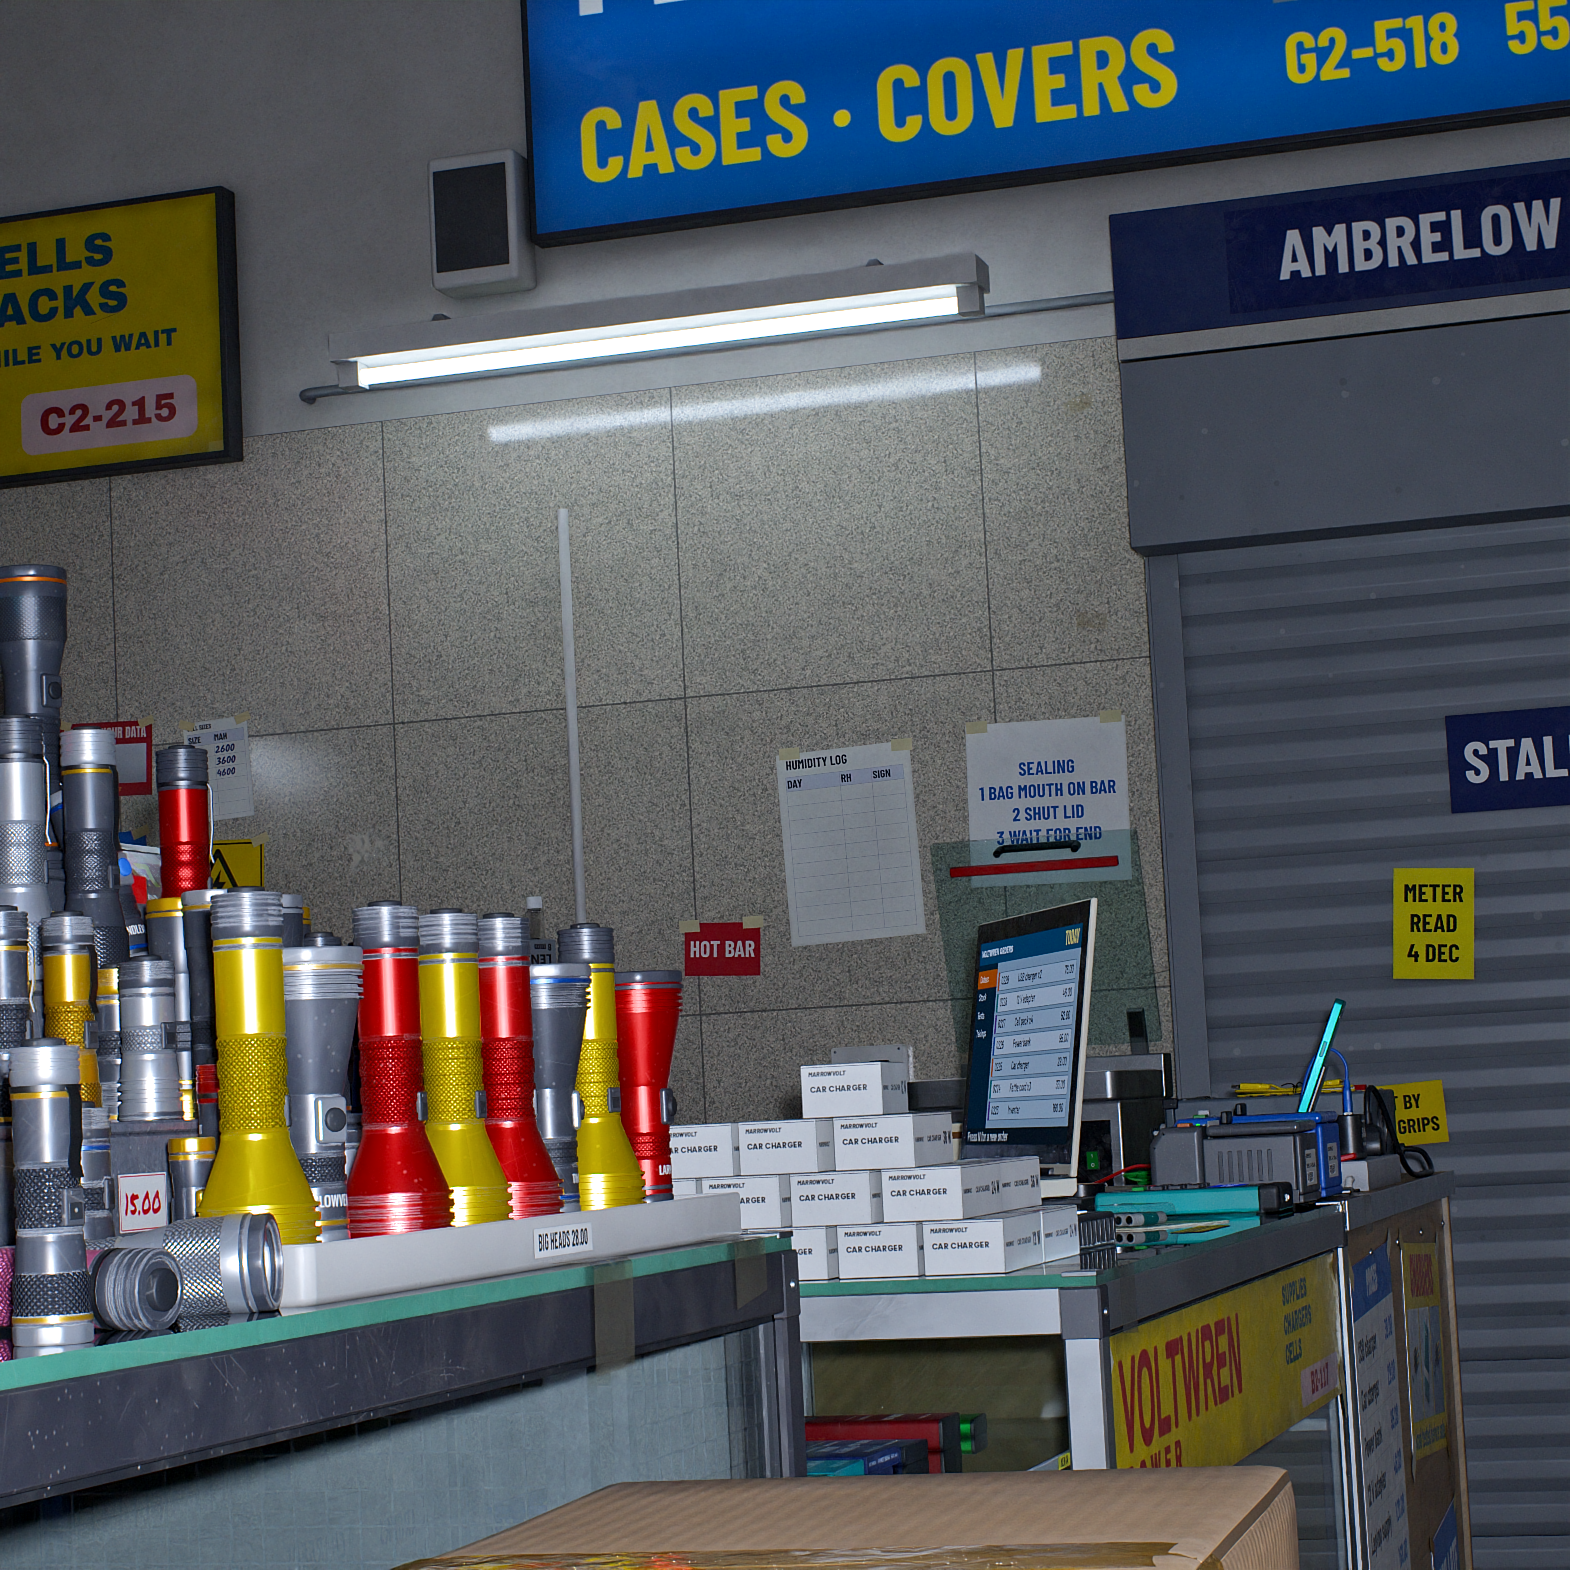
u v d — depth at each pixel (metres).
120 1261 1.111
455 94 6.740
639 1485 1.100
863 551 6.420
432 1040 1.446
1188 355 5.601
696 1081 6.439
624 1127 1.669
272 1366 1.144
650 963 6.484
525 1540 0.971
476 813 6.612
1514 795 5.538
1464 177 5.466
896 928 6.345
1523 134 6.112
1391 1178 3.657
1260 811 5.663
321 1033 1.304
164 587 6.848
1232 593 5.710
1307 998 5.604
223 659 6.798
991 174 6.338
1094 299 6.263
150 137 6.935
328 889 6.693
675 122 6.532
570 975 1.544
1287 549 5.688
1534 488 5.397
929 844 6.340
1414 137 6.170
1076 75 6.304
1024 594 6.322
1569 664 5.542
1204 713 5.700
